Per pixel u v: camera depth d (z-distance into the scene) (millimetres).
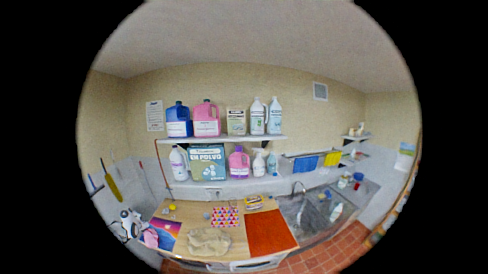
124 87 584
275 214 771
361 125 962
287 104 900
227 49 582
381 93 782
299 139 981
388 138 742
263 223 680
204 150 678
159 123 741
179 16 221
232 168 752
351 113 1070
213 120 647
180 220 619
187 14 225
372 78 588
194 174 693
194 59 654
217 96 793
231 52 623
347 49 384
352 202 732
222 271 467
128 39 183
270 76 831
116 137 545
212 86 772
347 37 281
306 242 533
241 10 259
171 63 632
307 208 977
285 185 1057
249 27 379
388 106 704
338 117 1032
